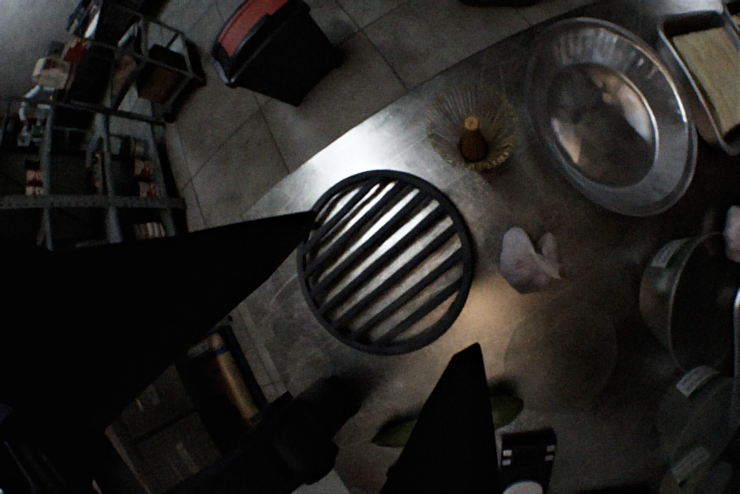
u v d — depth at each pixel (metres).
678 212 0.170
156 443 0.865
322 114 1.271
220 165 1.544
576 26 0.161
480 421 0.055
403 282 0.291
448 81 0.253
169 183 1.764
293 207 0.333
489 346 0.262
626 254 0.202
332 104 1.247
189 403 1.101
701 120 0.124
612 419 0.208
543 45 0.180
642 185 0.183
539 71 0.196
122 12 1.573
